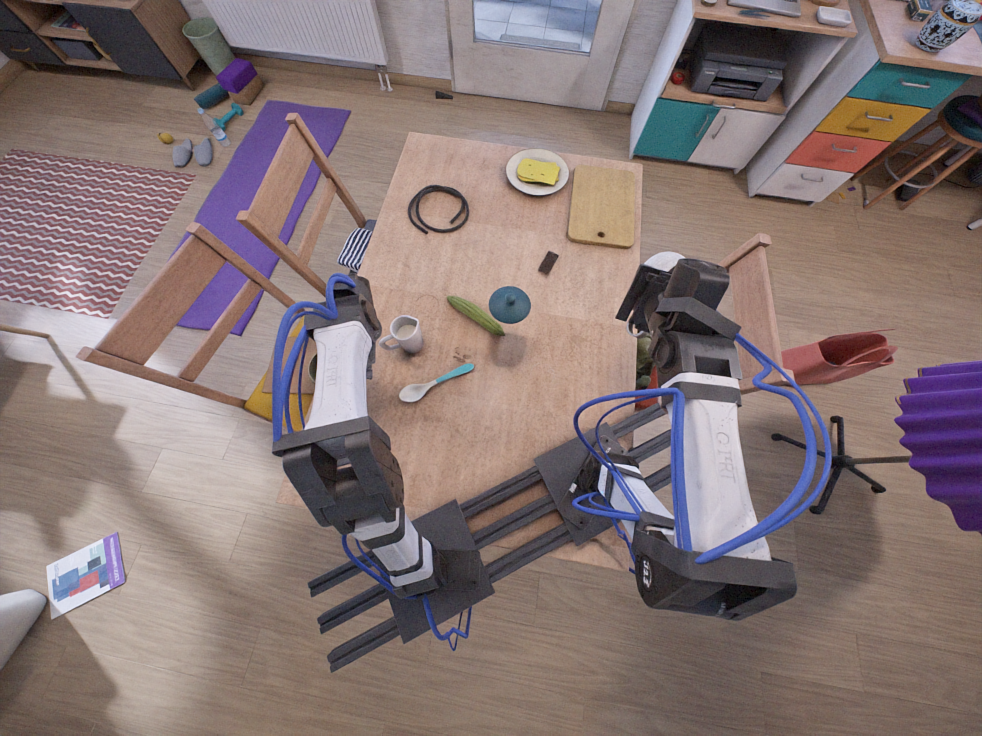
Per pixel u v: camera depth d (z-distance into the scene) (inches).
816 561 53.82
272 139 83.16
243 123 85.27
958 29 47.55
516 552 26.65
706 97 67.06
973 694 48.23
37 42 81.52
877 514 56.25
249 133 83.44
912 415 39.63
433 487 29.29
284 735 45.99
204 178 79.05
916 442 38.46
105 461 57.66
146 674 48.00
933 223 77.15
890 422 61.50
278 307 67.92
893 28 52.78
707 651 49.72
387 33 80.39
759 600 11.46
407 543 17.92
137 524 54.48
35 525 54.21
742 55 62.92
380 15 77.29
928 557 54.15
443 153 42.45
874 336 55.61
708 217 76.85
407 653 49.26
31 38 80.82
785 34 68.26
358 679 48.16
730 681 48.55
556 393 32.23
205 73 91.60
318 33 79.49
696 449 13.13
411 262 36.97
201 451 58.42
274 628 50.06
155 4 76.17
